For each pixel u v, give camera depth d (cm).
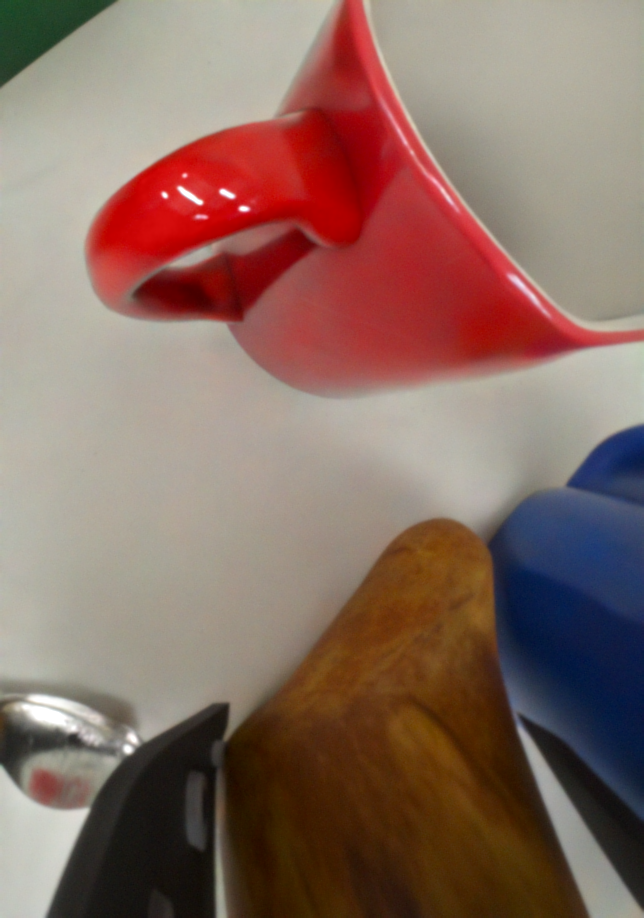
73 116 16.0
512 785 8.3
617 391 17.2
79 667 12.5
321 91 7.5
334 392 13.4
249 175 6.6
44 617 12.7
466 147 13.0
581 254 9.2
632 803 10.9
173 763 7.6
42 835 11.2
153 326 14.8
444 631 9.1
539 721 11.7
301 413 14.9
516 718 12.6
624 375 17.4
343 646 10.4
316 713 8.7
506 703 9.0
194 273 12.7
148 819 6.5
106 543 13.3
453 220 5.9
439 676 8.5
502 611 11.7
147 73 16.7
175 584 13.4
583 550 10.8
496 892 7.7
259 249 10.8
